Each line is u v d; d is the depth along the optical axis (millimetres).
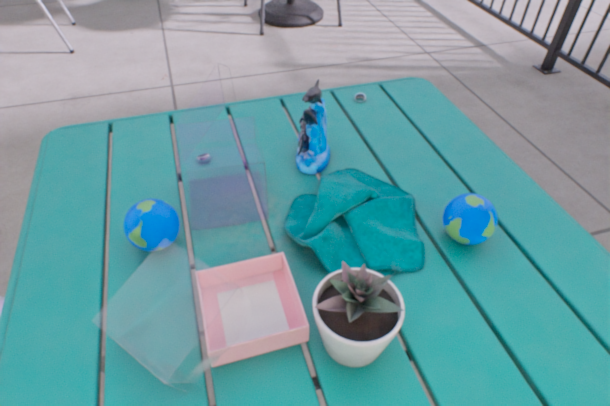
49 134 707
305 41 2716
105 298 1331
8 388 407
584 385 416
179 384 412
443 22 2967
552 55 2387
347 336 390
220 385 412
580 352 440
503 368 427
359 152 681
